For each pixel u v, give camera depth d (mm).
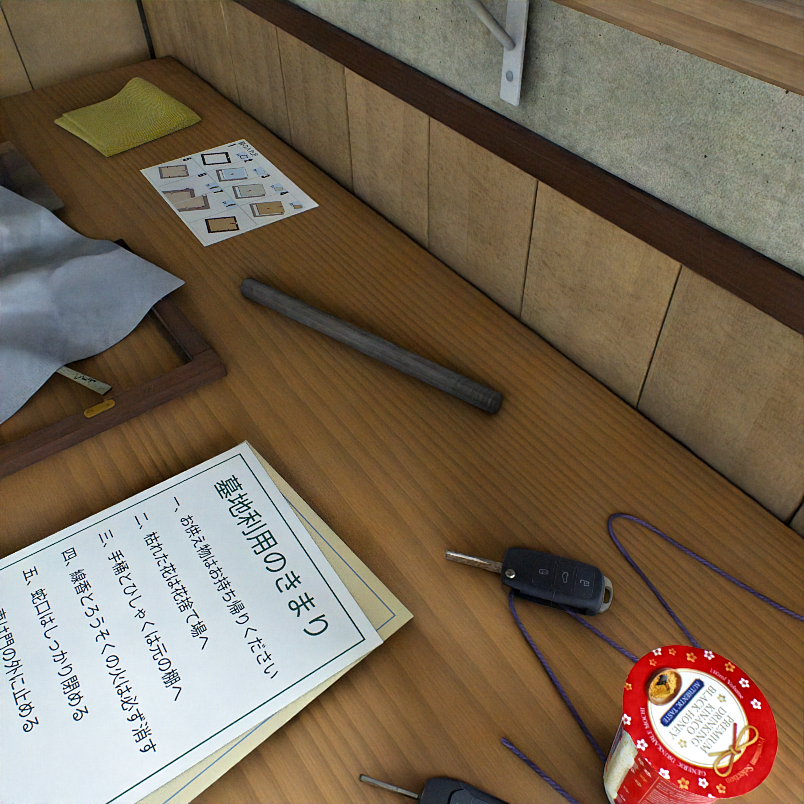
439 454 598
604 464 588
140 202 877
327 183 903
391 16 684
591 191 563
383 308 731
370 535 544
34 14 1143
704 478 577
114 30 1225
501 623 494
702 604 502
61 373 651
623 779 374
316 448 604
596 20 499
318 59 824
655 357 593
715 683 351
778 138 431
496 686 464
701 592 508
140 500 554
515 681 466
